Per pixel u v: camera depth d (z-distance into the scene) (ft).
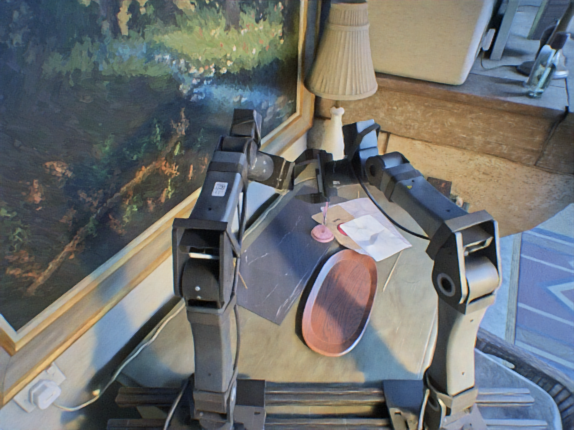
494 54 4.604
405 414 2.456
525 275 7.759
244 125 2.379
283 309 3.264
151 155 2.623
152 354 2.937
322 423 2.457
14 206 1.896
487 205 4.539
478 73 4.247
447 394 2.112
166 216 2.965
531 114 3.618
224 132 3.329
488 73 4.247
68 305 2.347
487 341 5.259
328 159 2.704
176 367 2.854
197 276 1.732
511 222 4.517
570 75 4.202
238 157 2.058
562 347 6.478
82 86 2.008
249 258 3.746
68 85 1.939
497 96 3.711
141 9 2.176
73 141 2.065
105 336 2.908
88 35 1.948
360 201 4.484
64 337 2.363
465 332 1.956
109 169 2.342
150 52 2.330
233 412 2.435
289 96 4.250
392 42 3.925
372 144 2.432
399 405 2.531
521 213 4.384
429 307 3.307
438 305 1.984
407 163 2.192
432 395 2.167
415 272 3.630
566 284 7.581
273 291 3.419
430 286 3.494
